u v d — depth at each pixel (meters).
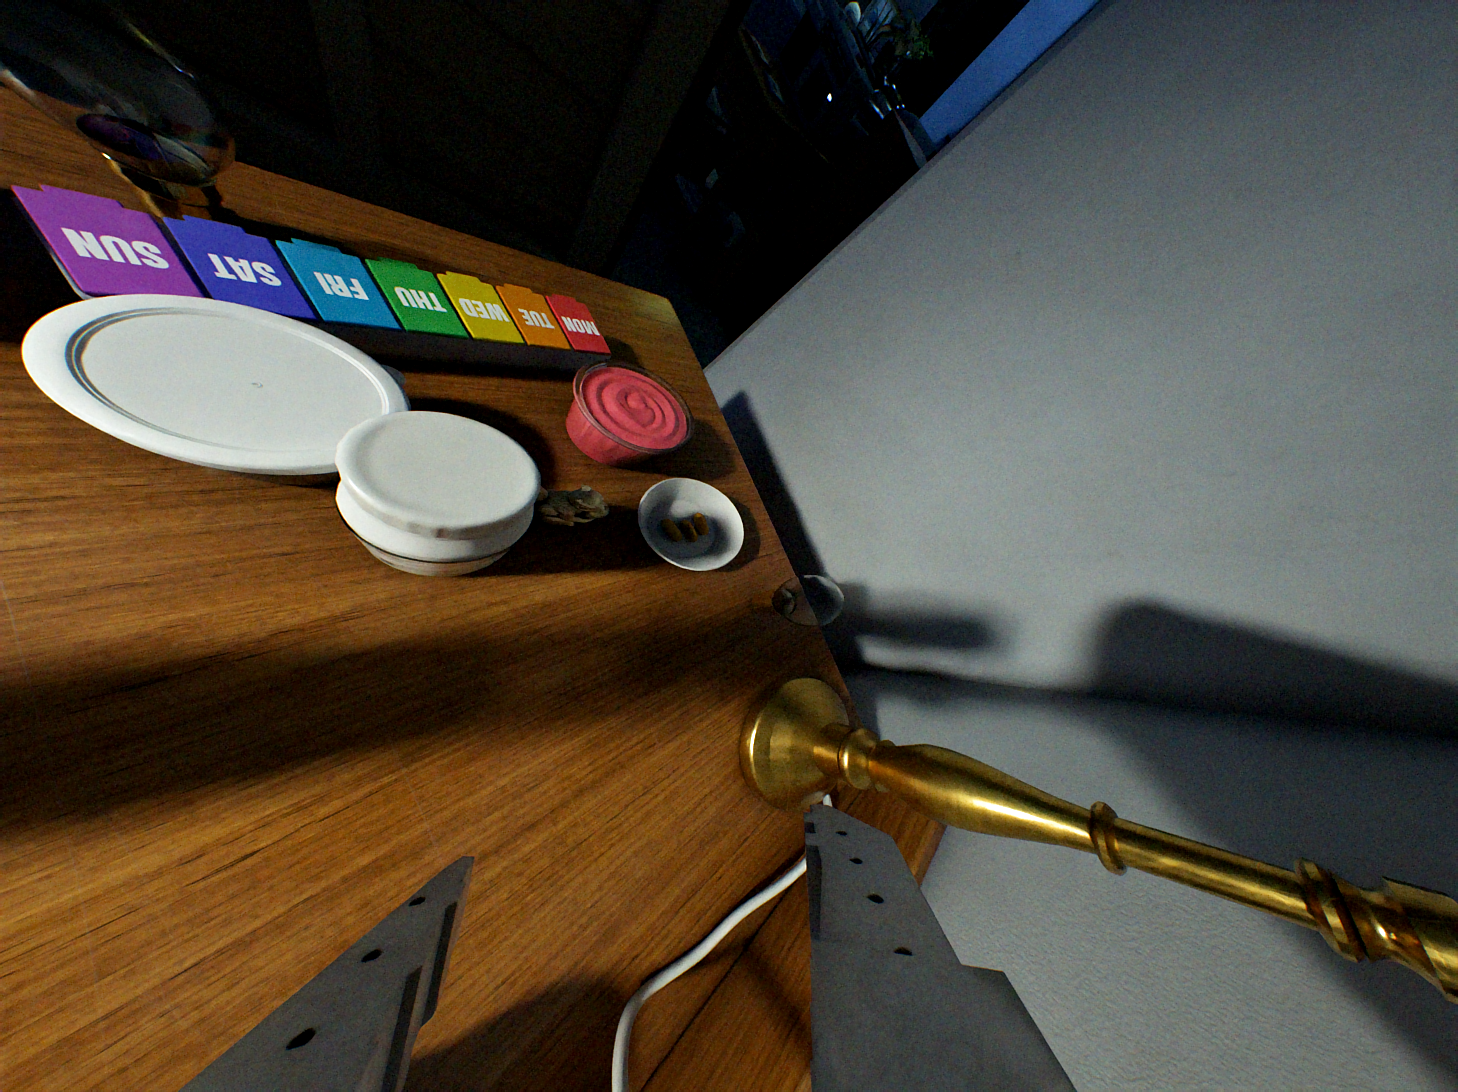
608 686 0.195
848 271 0.380
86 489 0.114
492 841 0.151
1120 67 0.232
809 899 0.063
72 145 0.129
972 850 0.239
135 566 0.115
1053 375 0.301
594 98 0.672
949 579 0.416
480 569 0.165
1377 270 0.200
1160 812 0.232
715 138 1.331
